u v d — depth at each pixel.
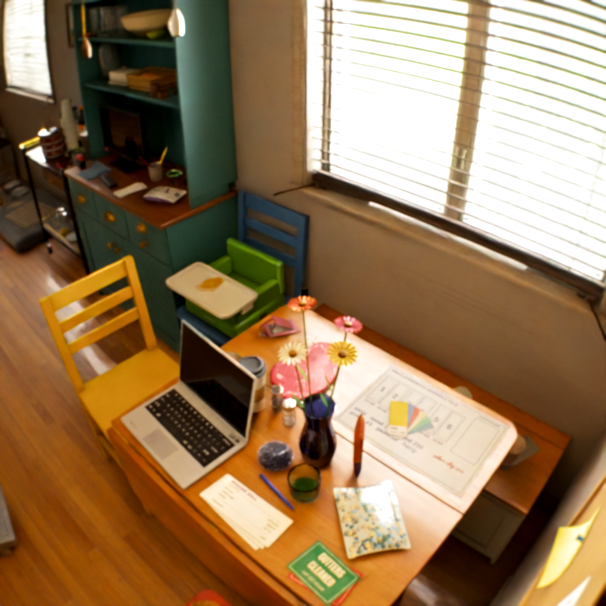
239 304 2.069
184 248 2.298
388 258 1.981
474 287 1.768
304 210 2.172
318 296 2.376
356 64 1.721
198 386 1.485
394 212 1.919
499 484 1.604
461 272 1.777
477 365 1.919
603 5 1.026
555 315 1.590
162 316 2.589
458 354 1.961
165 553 1.856
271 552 1.146
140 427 1.418
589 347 1.547
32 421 2.347
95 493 2.055
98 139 2.695
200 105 2.023
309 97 1.875
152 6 2.175
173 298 2.381
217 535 1.201
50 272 3.378
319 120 1.974
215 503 1.244
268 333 1.739
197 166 2.155
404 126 1.719
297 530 1.195
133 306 2.789
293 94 1.886
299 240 2.199
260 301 2.171
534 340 1.690
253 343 1.726
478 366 1.918
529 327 1.682
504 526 1.620
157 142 2.673
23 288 3.231
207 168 2.202
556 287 1.555
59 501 2.002
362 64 1.658
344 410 1.499
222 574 1.378
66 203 4.087
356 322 1.155
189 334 1.452
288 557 1.136
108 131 2.606
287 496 1.272
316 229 2.177
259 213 2.384
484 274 1.715
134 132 2.425
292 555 1.140
